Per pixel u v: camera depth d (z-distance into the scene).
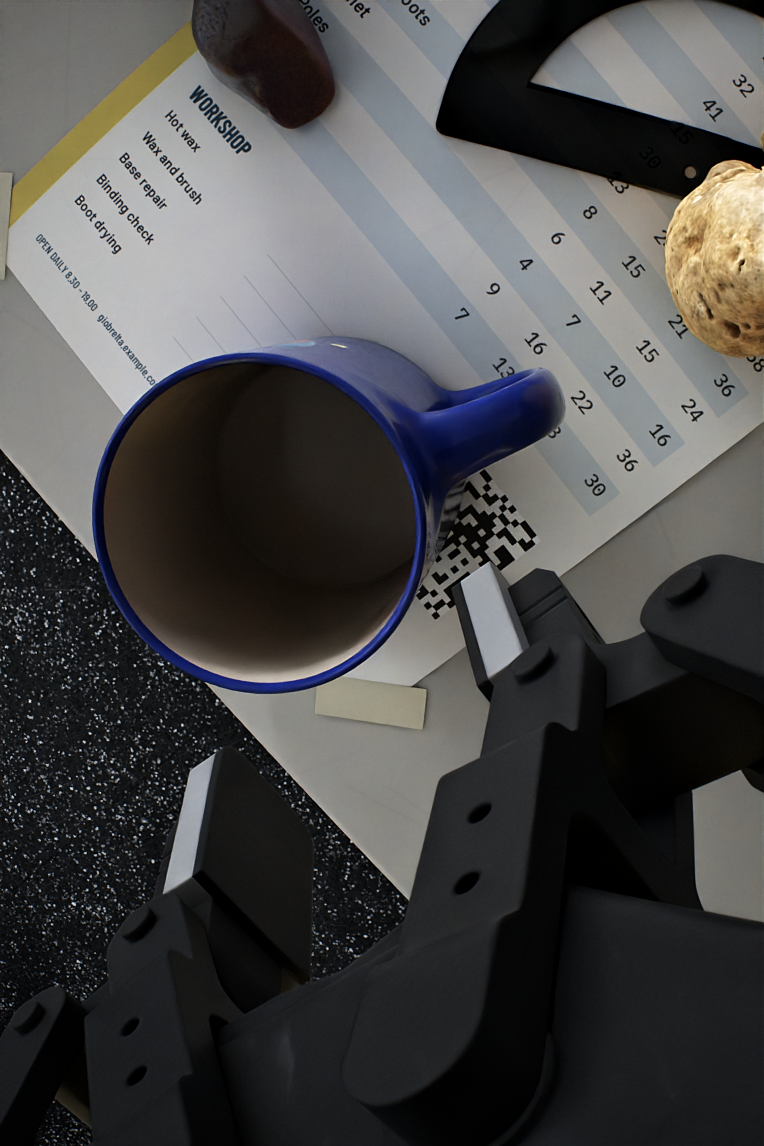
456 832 0.102
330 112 0.350
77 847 1.274
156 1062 0.100
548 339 0.354
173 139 0.359
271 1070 0.099
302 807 1.217
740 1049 0.068
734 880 0.381
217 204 0.362
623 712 0.123
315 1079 0.094
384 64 0.344
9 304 0.380
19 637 1.230
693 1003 0.075
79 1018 0.135
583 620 0.152
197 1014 0.110
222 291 0.367
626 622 0.369
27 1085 0.124
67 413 0.385
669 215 0.340
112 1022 0.112
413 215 0.353
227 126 0.356
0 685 1.247
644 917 0.087
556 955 0.089
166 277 0.369
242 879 0.153
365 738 0.392
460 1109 0.073
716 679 0.112
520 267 0.351
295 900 0.163
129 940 0.137
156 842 1.255
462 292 0.355
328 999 0.103
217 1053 0.107
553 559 0.368
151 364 0.376
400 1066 0.075
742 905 0.383
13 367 0.384
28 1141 0.119
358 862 1.220
